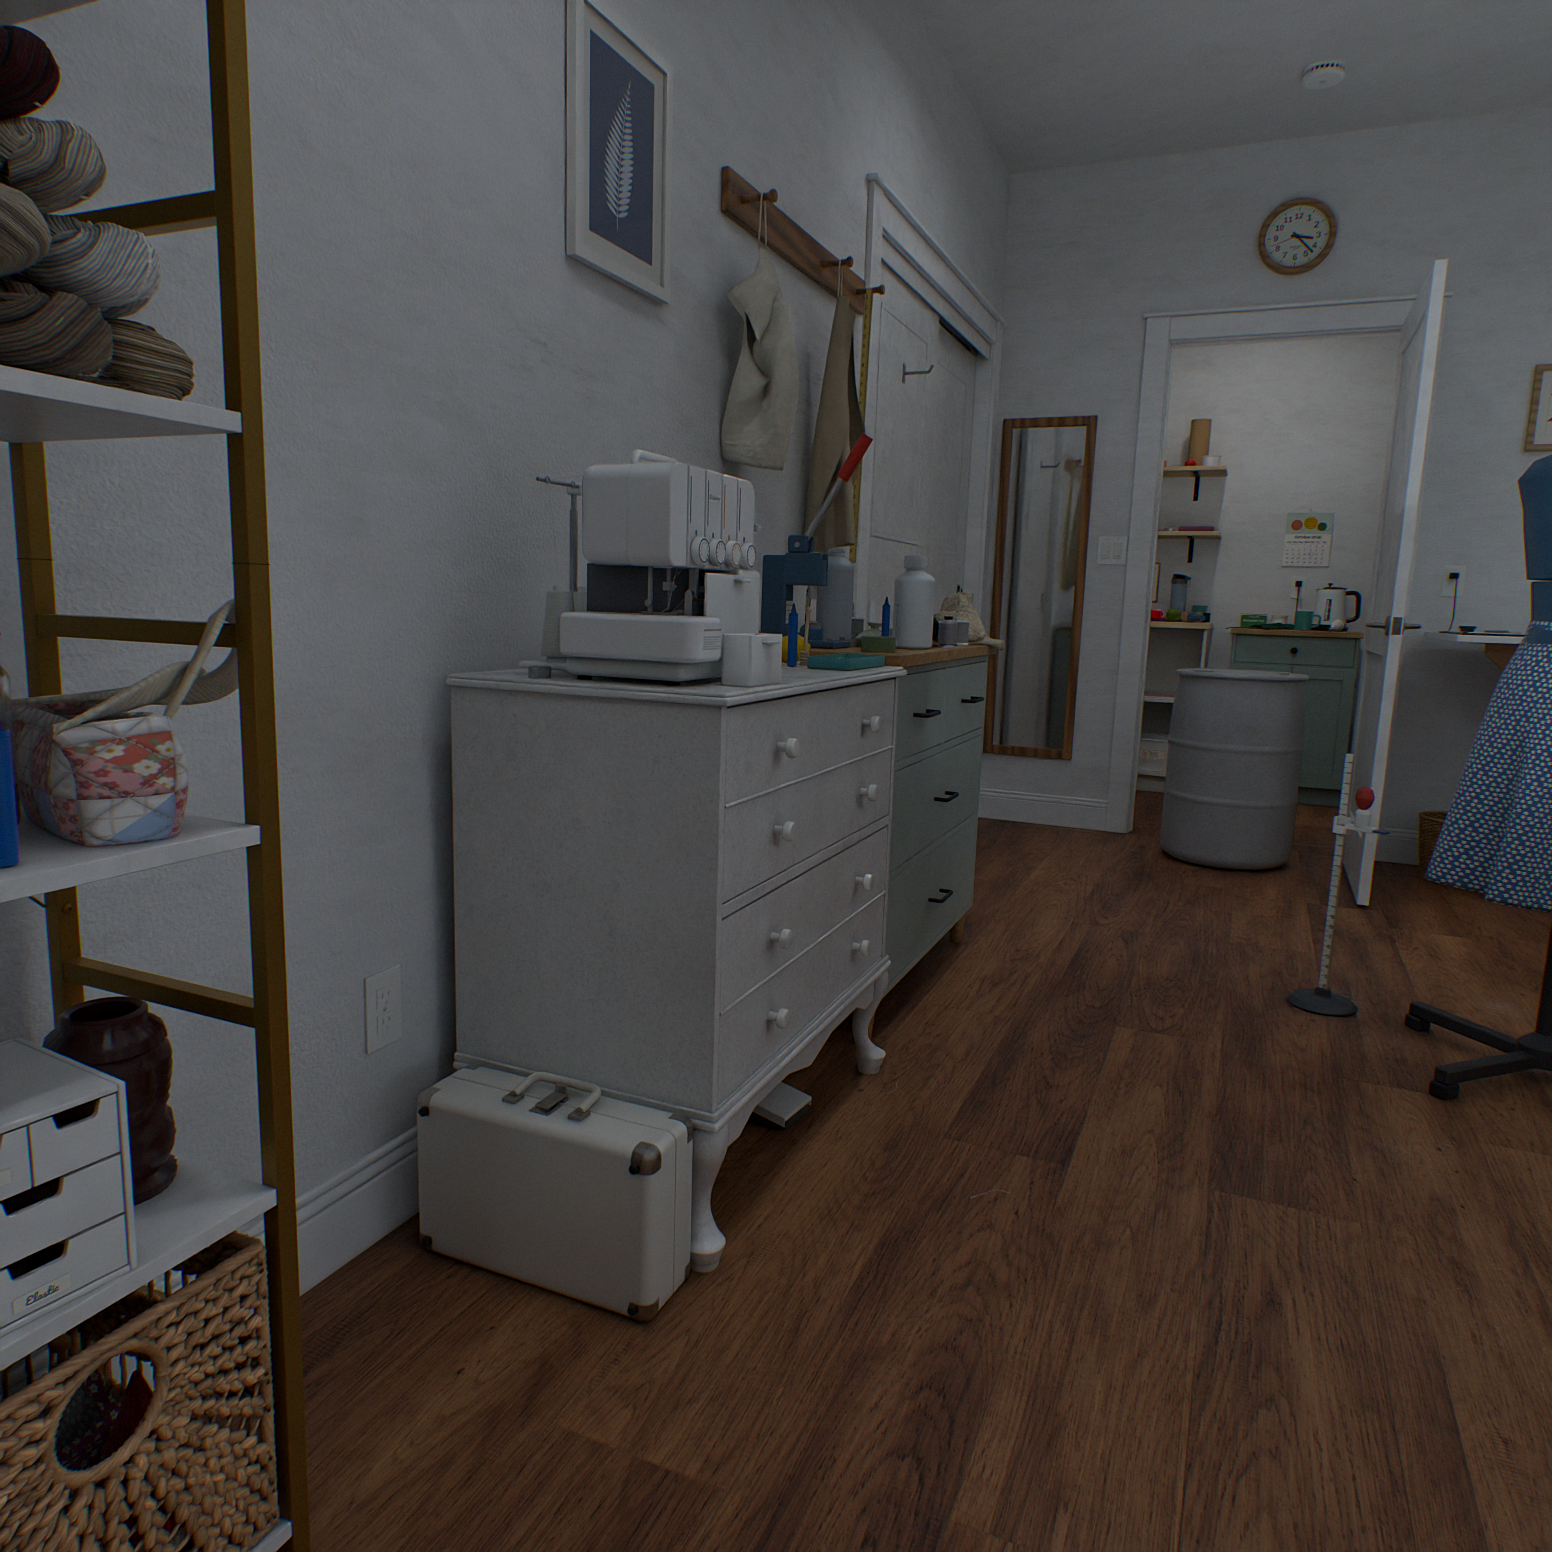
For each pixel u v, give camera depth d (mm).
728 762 1461
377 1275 1524
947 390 4225
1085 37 3446
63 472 1098
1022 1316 1480
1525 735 2159
